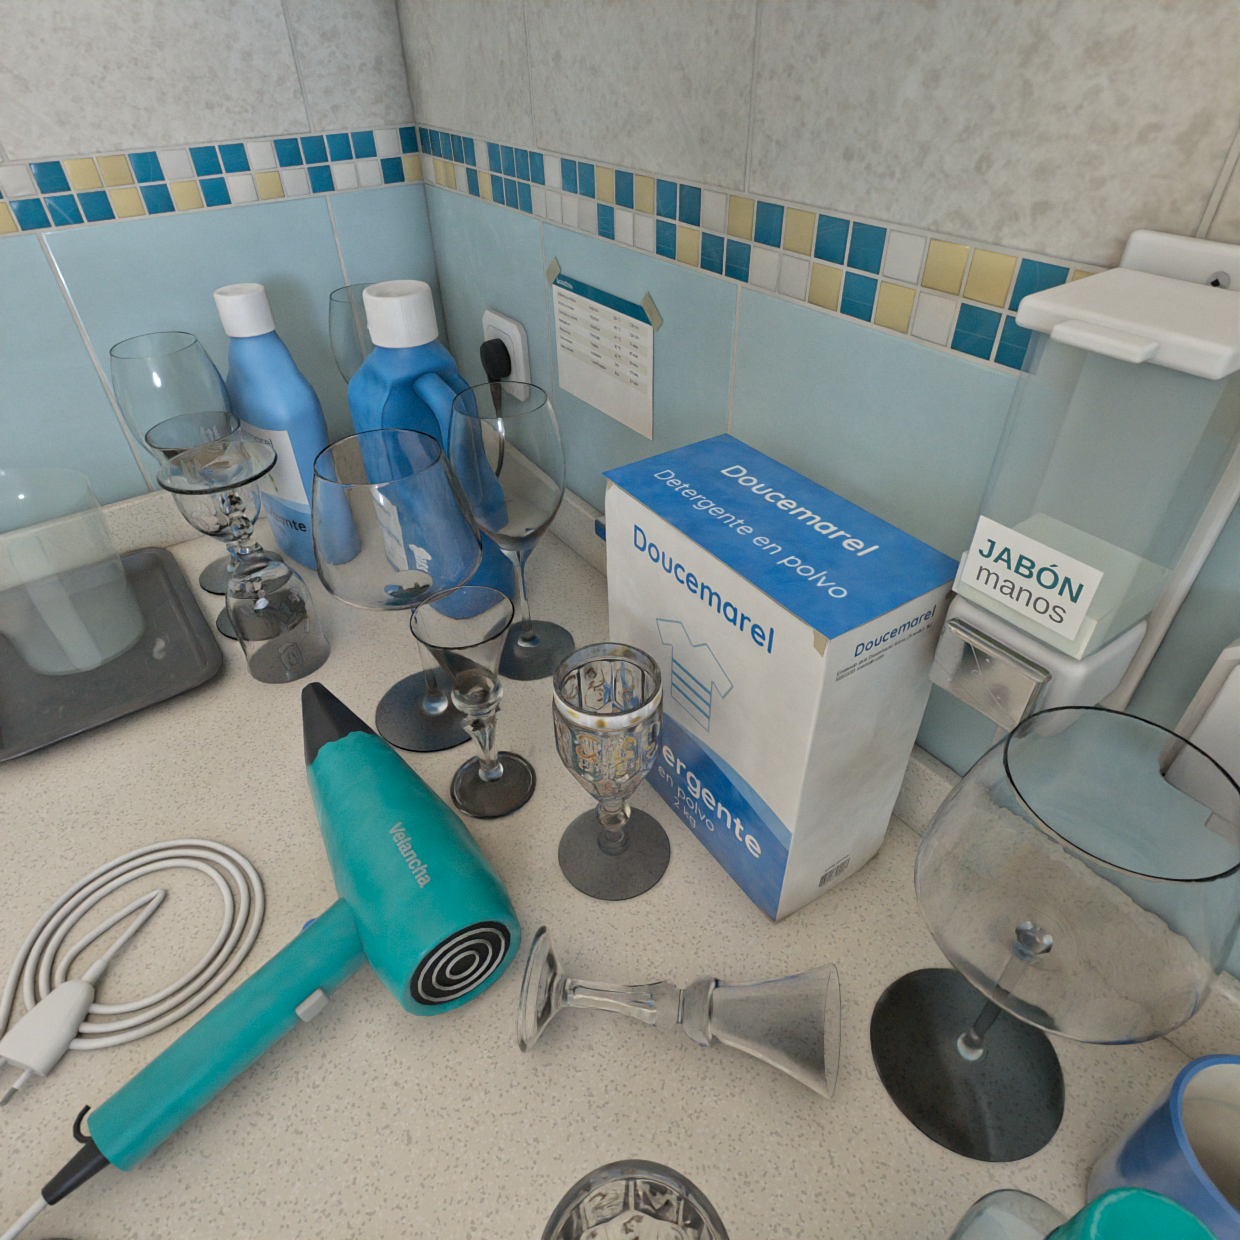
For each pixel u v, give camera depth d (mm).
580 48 545
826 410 483
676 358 586
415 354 625
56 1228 374
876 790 460
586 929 489
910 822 540
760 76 432
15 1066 432
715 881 514
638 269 583
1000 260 362
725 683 431
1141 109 297
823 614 355
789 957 472
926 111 364
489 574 713
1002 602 342
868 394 452
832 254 436
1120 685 382
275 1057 433
